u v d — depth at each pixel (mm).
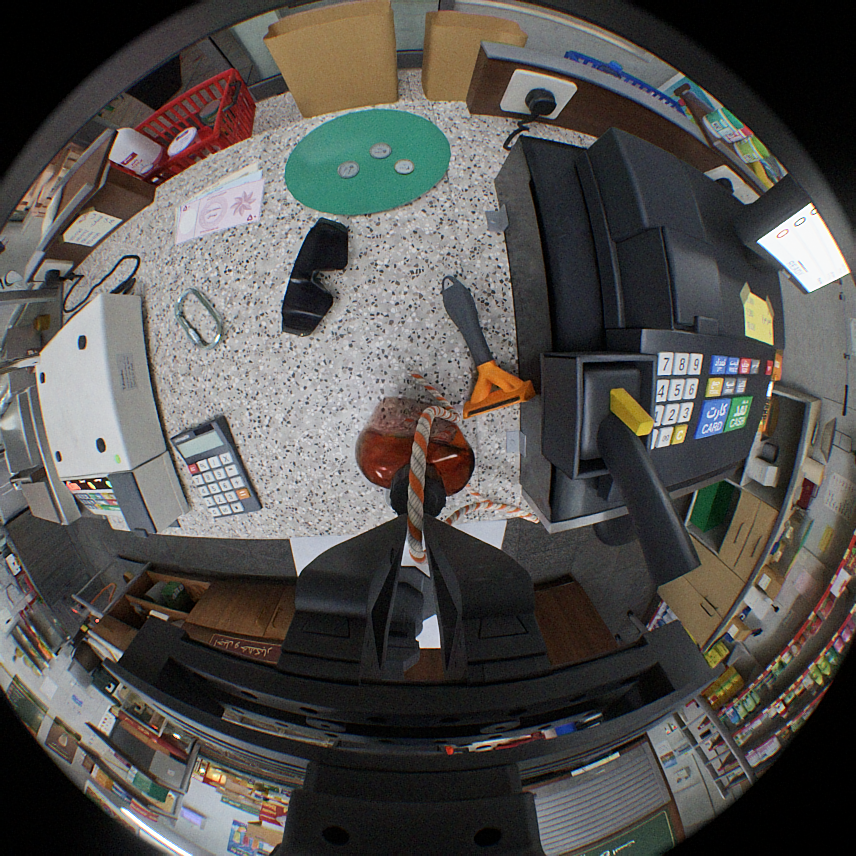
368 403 354
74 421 245
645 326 174
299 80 221
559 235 204
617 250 179
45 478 309
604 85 106
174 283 292
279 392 347
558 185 187
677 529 117
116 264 259
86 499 319
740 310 142
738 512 954
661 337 173
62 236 136
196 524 408
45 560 1018
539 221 204
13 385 187
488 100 196
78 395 234
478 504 278
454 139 248
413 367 342
